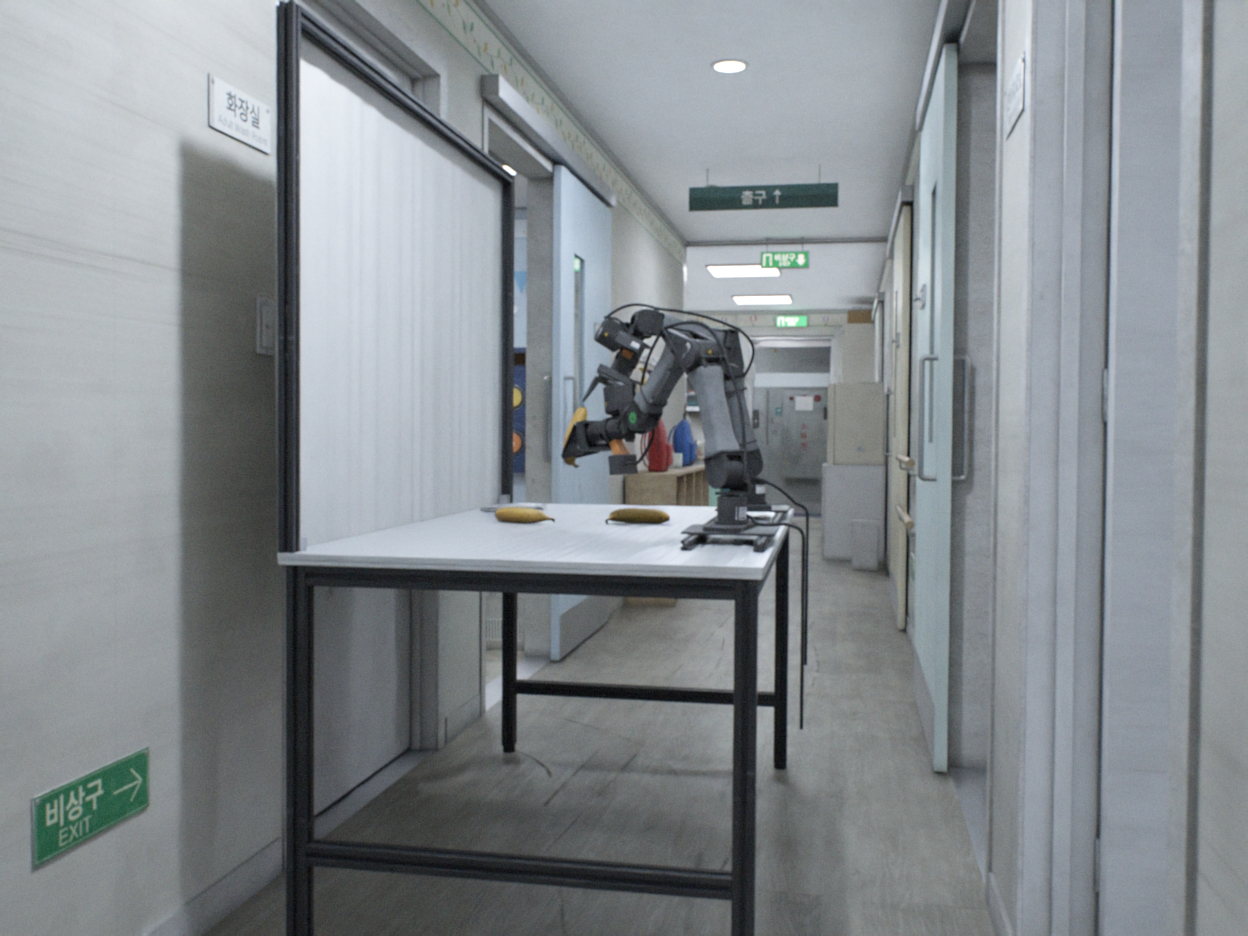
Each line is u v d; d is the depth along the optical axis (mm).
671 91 4821
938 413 3294
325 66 2276
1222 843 947
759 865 2611
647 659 4928
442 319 2980
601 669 4717
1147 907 1911
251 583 2418
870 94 4843
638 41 4201
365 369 2497
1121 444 1901
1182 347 1049
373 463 2532
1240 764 906
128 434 1998
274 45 2487
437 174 2924
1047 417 1965
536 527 2674
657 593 1984
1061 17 1946
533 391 4928
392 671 3383
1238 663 914
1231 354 939
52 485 1808
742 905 1978
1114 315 1905
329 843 2131
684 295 8767
